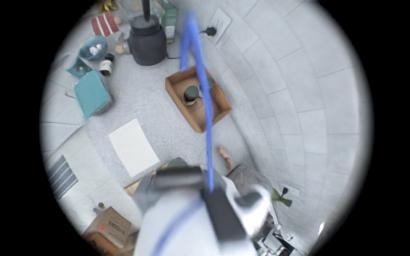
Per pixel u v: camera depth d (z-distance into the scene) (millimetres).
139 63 299
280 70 178
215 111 432
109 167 254
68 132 504
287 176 328
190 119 324
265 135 348
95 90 196
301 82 150
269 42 154
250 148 486
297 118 203
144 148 320
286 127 248
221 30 218
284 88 196
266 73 215
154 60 310
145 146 322
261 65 212
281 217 556
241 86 320
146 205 75
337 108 100
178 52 390
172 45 379
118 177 265
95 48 197
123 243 467
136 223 848
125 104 299
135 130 311
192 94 286
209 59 357
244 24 163
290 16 82
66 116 390
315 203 213
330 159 142
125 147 290
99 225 417
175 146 368
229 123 467
